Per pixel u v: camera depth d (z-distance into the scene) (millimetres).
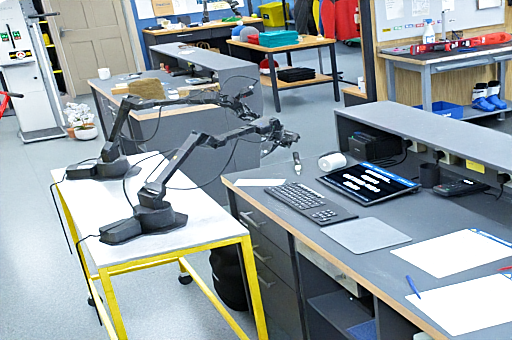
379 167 2616
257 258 2843
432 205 2311
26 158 6077
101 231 2186
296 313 2602
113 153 2849
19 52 6619
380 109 2830
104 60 8698
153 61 5561
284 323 2785
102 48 8646
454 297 1721
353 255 2002
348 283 2049
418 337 1942
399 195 2427
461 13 5410
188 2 8680
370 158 2814
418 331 2066
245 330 3015
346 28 6905
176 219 2314
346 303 2475
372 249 2021
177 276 3581
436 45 4955
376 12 5133
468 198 2341
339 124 2918
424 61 4779
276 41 6597
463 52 4932
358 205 2372
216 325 3078
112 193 2655
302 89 7842
